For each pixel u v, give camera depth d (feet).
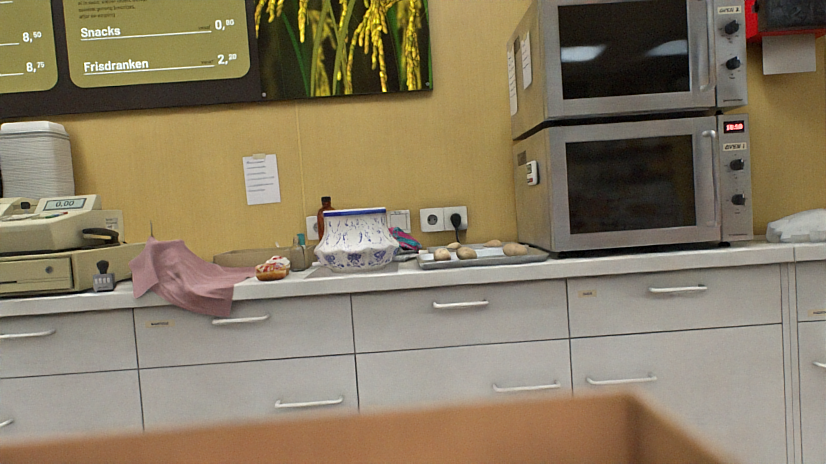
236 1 6.346
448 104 6.529
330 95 6.431
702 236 4.622
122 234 5.630
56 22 6.346
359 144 6.535
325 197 5.839
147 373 4.530
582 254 4.922
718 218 4.452
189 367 4.532
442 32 6.488
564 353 4.573
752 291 4.571
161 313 4.508
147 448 1.208
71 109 6.395
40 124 5.988
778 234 4.777
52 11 6.339
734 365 4.598
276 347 4.535
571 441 1.255
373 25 6.398
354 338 4.543
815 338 4.597
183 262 4.520
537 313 4.553
